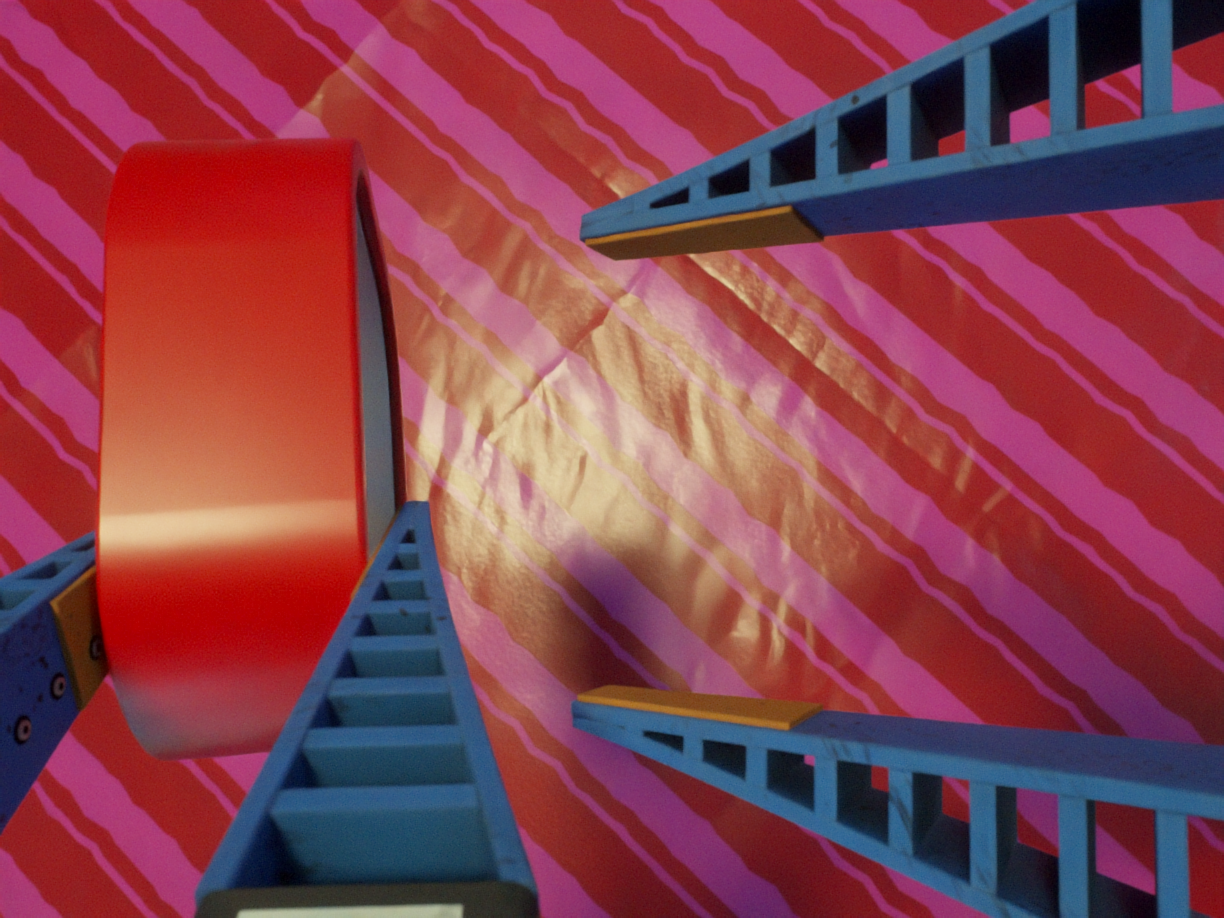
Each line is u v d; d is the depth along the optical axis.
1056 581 0.542
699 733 0.145
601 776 0.547
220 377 0.150
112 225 0.154
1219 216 0.561
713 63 0.597
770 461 0.563
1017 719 0.535
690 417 0.570
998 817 0.125
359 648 0.118
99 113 0.624
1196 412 0.548
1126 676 0.533
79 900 0.560
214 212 0.157
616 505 0.567
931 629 0.543
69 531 0.589
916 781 0.130
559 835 0.544
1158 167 0.126
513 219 0.594
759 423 0.566
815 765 0.135
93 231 0.613
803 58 0.593
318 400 0.150
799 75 0.592
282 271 0.155
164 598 0.142
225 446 0.147
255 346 0.151
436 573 0.138
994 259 0.569
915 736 0.136
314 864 0.091
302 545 0.145
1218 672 0.530
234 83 0.619
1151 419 0.549
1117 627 0.537
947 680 0.539
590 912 0.538
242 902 0.078
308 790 0.091
